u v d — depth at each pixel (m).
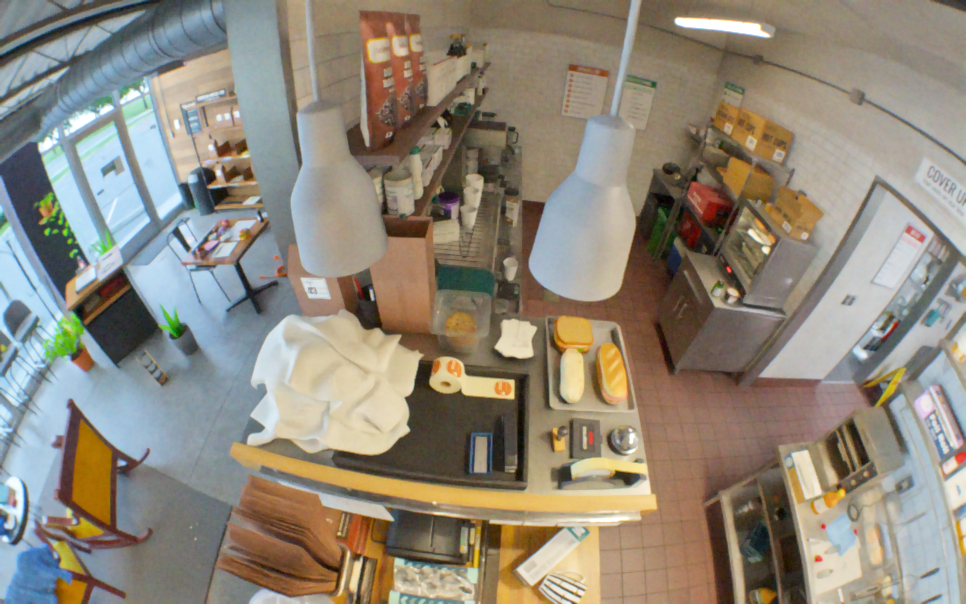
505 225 2.587
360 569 0.862
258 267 3.475
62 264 2.154
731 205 2.821
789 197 1.760
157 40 0.714
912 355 2.297
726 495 1.804
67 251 2.211
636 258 4.030
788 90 1.914
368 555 0.912
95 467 1.207
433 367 0.881
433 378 0.857
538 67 3.261
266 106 0.660
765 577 1.375
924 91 0.635
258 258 3.590
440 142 1.672
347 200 0.507
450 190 1.932
